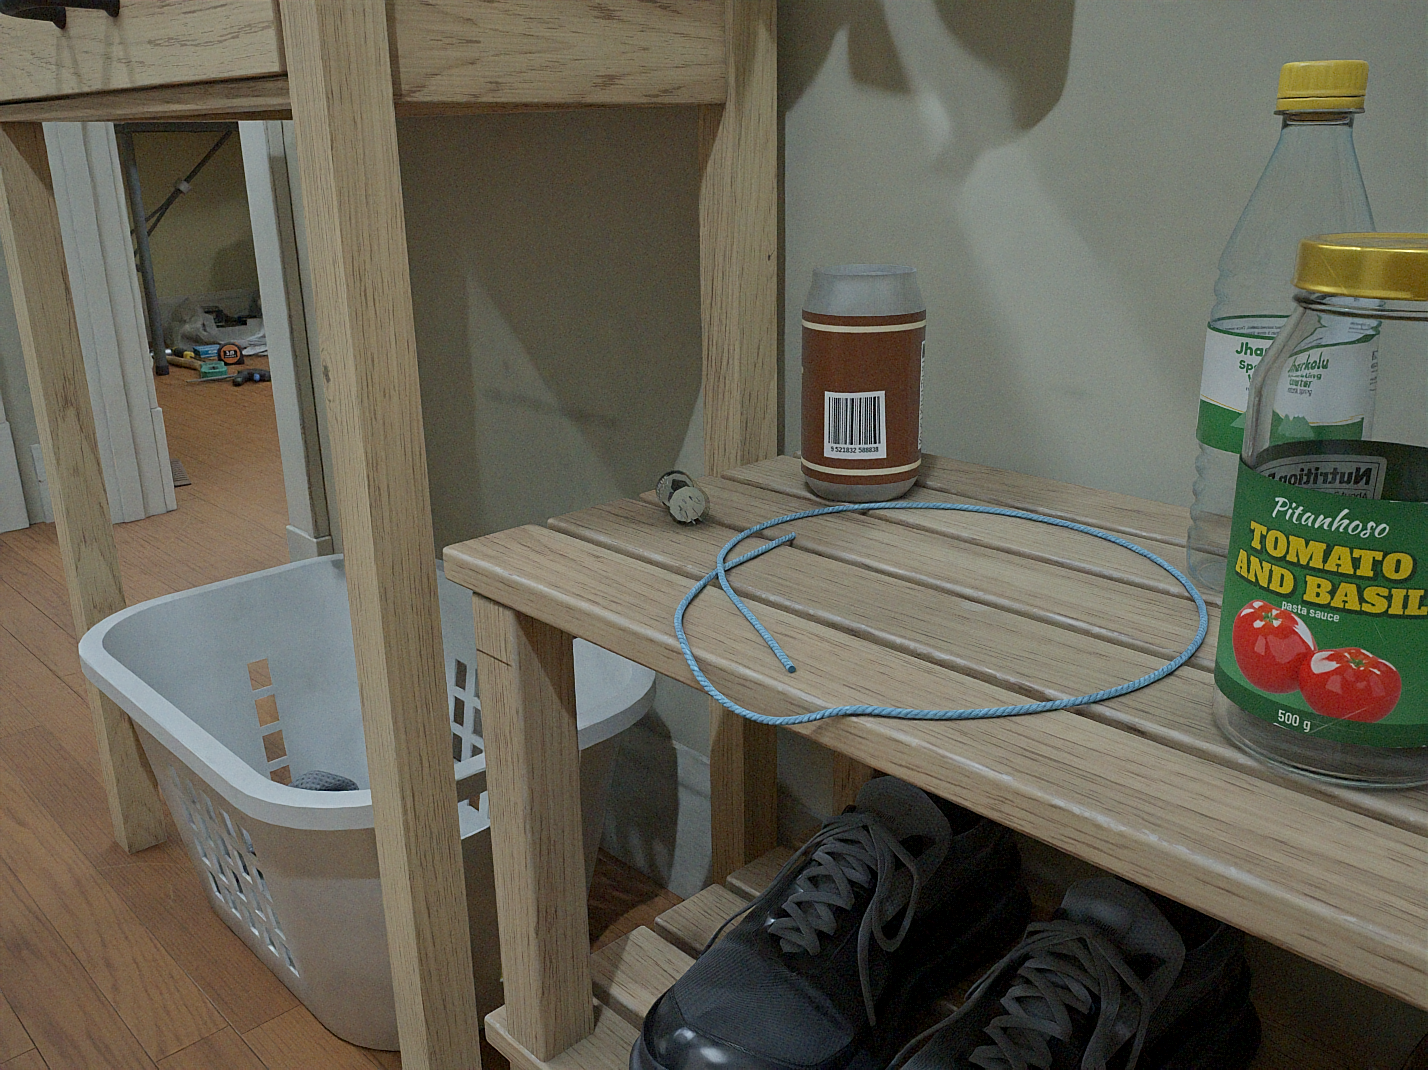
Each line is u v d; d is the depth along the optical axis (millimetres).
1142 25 632
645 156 924
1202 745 401
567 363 1053
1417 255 329
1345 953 314
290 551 1514
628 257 964
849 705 431
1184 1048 602
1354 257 339
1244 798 367
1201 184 628
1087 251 682
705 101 754
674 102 738
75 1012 952
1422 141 553
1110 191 665
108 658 980
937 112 732
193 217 4190
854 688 444
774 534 618
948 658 471
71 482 1055
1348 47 566
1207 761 389
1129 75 643
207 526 2146
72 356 1035
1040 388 723
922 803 686
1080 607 515
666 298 943
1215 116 616
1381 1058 664
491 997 917
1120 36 641
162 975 992
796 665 464
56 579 1898
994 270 728
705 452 854
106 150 2035
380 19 590
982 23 697
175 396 3247
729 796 921
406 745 689
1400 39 550
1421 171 555
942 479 706
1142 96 640
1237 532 385
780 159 829
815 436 660
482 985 904
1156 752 395
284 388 1433
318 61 576
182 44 672
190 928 1051
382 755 698
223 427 2886
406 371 640
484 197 1087
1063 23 662
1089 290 686
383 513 648
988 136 711
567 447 1081
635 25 706
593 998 704
